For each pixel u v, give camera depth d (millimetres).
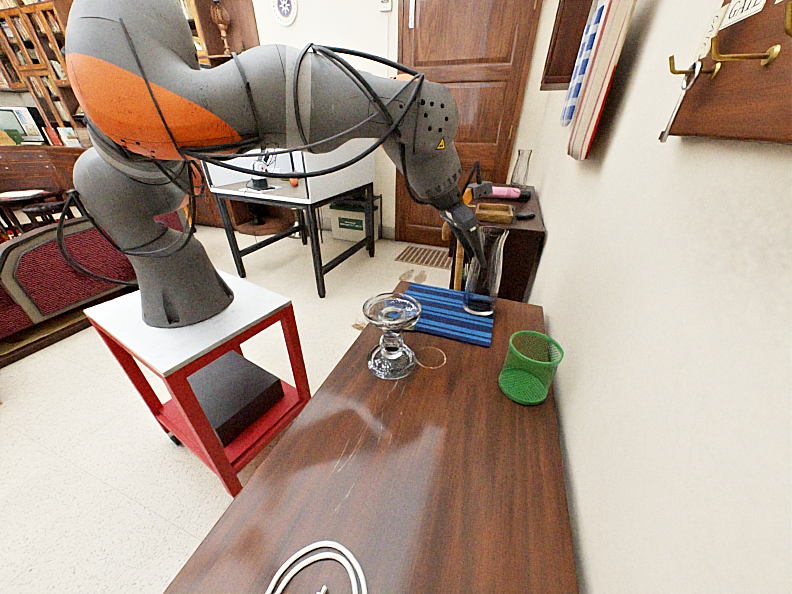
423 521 346
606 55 520
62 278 1729
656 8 450
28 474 1095
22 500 1020
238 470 937
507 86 2281
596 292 457
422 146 456
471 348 612
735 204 219
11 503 1012
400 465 402
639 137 415
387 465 402
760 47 204
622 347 342
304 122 420
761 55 194
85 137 3727
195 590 293
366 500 364
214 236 3361
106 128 356
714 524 184
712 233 236
